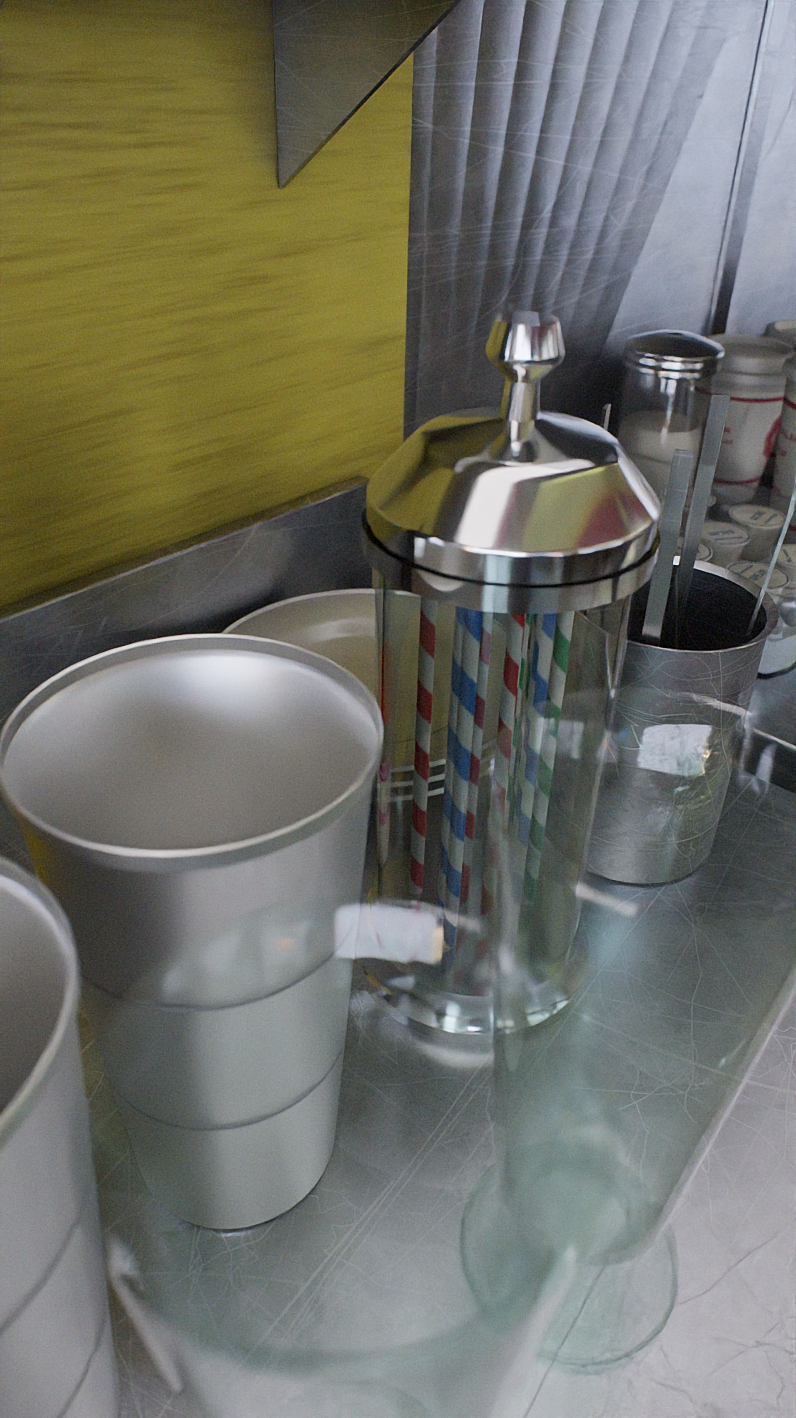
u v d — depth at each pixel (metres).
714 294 0.907
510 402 0.294
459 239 0.626
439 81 0.563
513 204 0.652
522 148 0.638
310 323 0.561
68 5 0.400
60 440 0.472
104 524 0.509
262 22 0.467
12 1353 0.194
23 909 0.211
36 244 0.428
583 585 0.282
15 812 0.227
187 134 0.461
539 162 0.656
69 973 0.186
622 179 0.733
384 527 0.296
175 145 0.458
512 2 0.582
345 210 0.548
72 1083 0.191
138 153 0.446
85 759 0.287
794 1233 0.326
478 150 0.608
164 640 0.290
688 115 0.766
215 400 0.532
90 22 0.409
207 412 0.531
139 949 0.236
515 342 0.279
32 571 0.488
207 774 0.314
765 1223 0.329
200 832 0.324
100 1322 0.237
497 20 0.579
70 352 0.459
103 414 0.484
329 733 0.291
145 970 0.241
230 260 0.505
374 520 0.302
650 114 0.728
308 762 0.303
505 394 0.295
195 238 0.485
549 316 0.287
